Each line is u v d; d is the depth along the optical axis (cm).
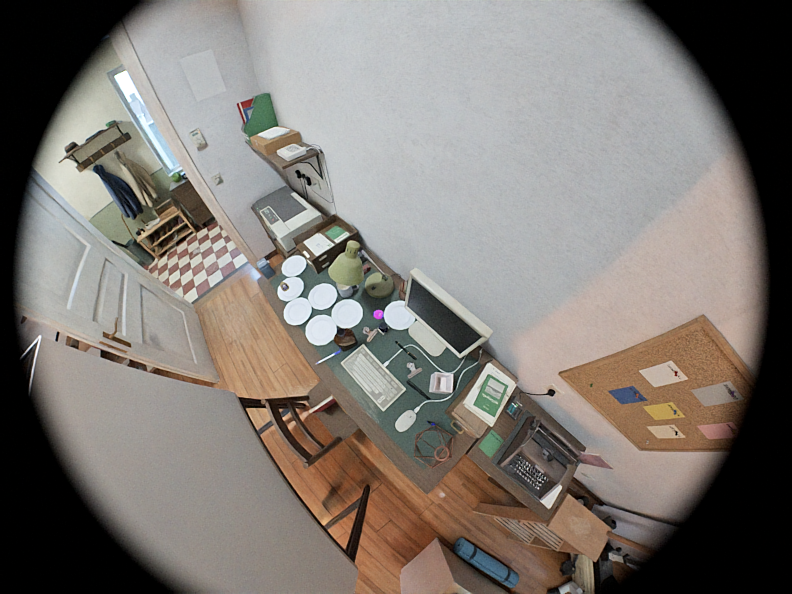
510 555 77.9
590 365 51.9
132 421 23.1
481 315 88.4
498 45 26.0
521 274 59.8
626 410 45.6
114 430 18.3
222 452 41.6
